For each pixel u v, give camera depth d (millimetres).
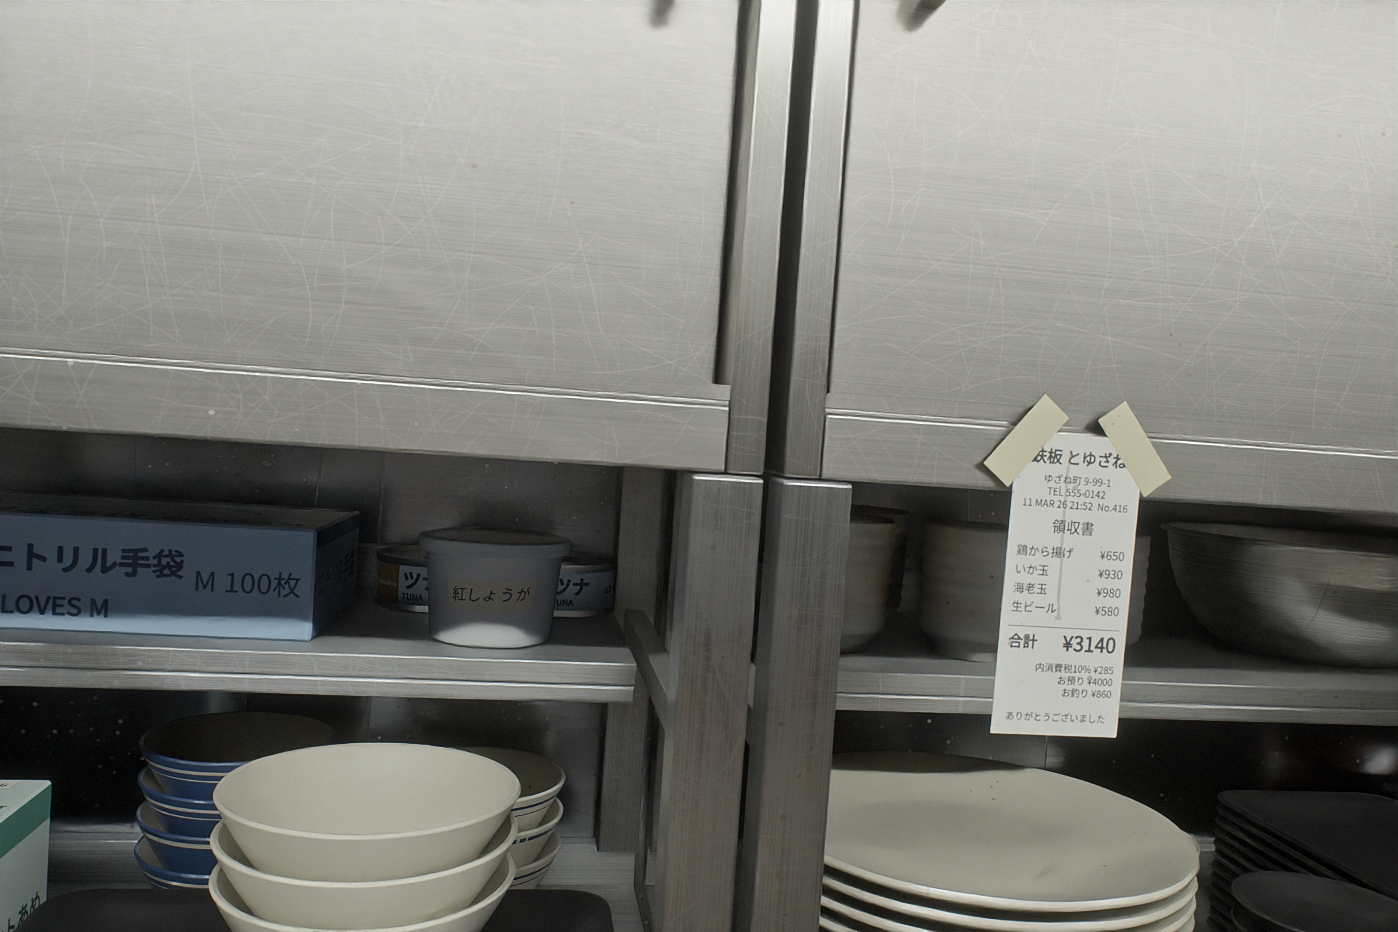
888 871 584
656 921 480
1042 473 480
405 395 439
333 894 486
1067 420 487
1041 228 484
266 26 451
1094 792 696
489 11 465
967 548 660
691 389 460
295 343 459
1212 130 494
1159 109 490
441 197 465
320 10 454
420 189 464
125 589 581
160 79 446
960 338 481
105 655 556
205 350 429
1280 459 501
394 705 804
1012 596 481
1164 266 494
